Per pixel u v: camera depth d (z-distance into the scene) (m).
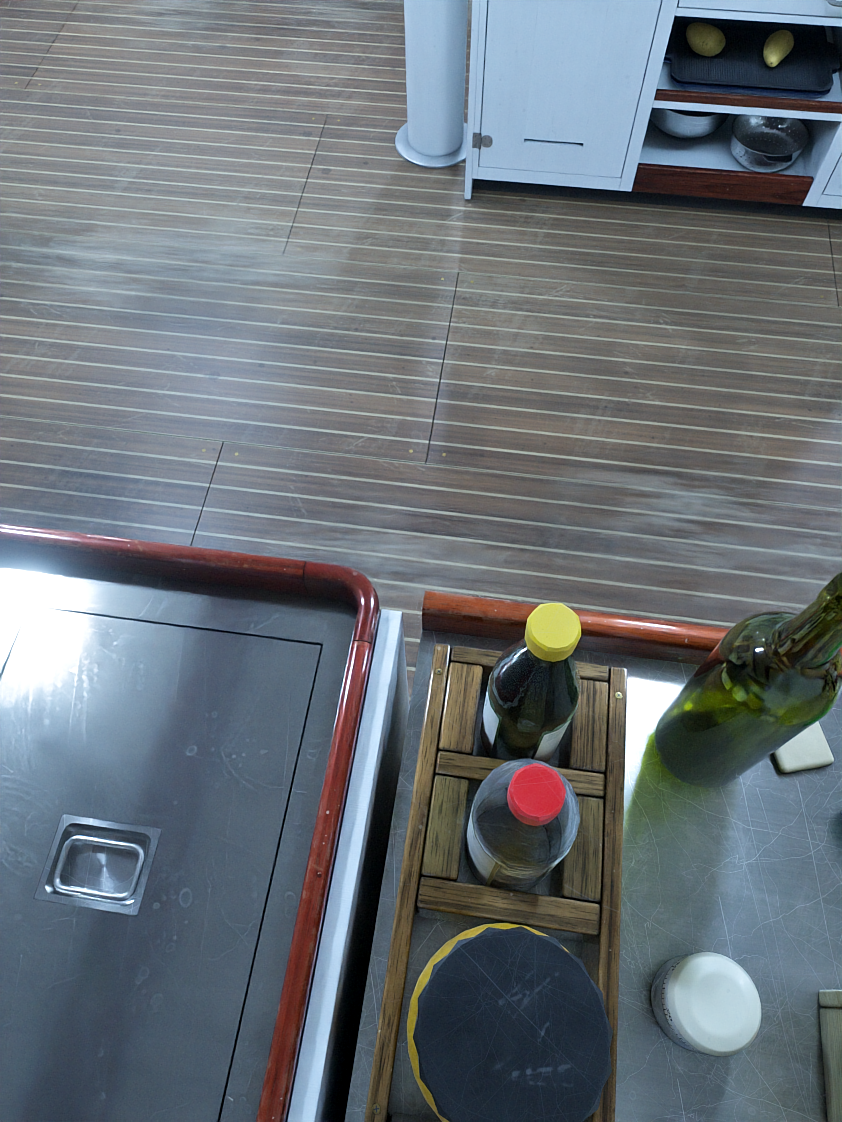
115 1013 0.597
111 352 2.130
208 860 0.646
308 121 2.571
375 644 0.704
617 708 0.622
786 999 0.594
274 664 0.723
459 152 2.469
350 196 2.402
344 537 1.857
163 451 1.978
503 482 1.920
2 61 2.749
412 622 1.755
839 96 2.052
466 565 1.818
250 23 2.832
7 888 0.639
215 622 0.743
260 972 0.608
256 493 1.917
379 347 2.124
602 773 0.603
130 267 2.277
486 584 1.795
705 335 2.125
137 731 0.697
